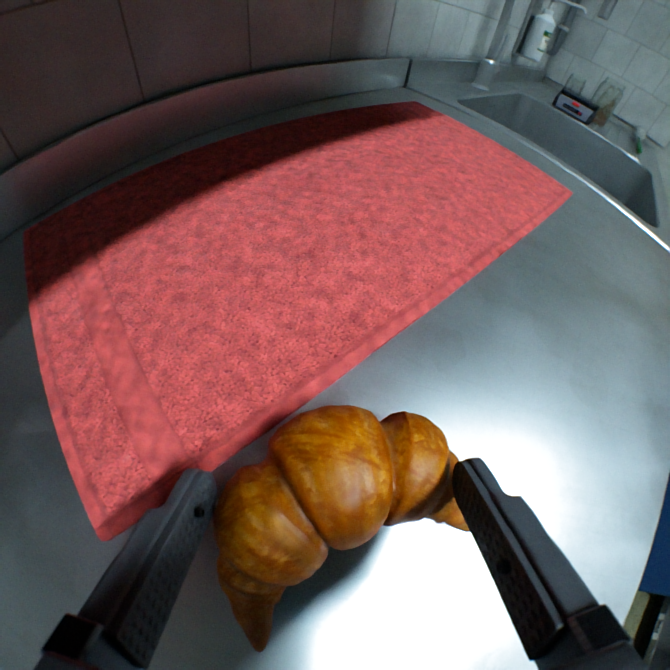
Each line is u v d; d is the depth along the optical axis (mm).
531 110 740
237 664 100
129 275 199
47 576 104
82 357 164
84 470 132
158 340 176
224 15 234
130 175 266
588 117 668
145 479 136
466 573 129
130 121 247
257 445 156
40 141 201
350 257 222
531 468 159
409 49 450
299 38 315
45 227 222
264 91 334
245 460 151
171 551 76
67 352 164
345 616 117
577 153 720
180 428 151
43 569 105
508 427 171
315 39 330
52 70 167
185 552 84
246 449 154
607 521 142
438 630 114
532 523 73
